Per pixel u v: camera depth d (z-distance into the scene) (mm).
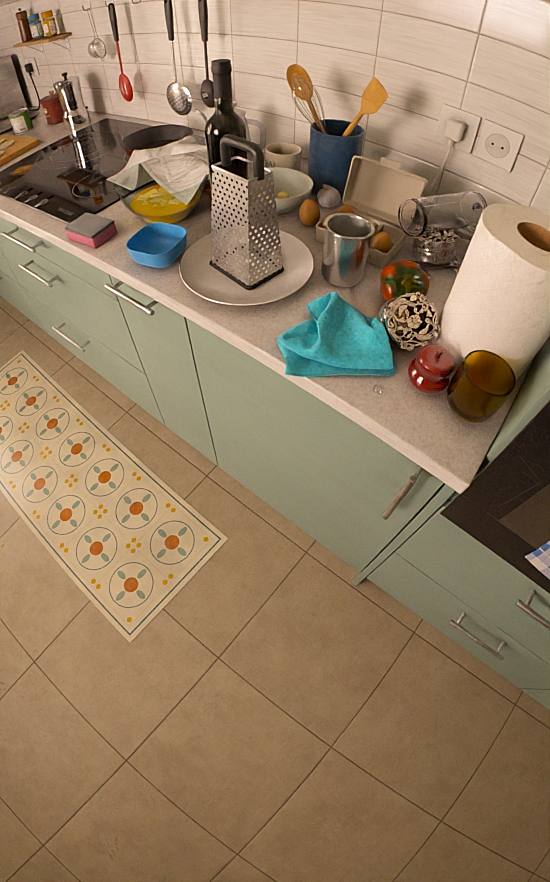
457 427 555
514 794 988
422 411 567
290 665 1224
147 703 1170
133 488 1498
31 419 1645
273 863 939
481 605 820
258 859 946
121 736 1120
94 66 1022
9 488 1502
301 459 904
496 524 559
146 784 1053
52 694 1171
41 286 1244
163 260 682
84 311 1138
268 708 1165
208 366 871
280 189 813
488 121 586
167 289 688
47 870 892
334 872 919
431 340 625
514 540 553
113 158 960
